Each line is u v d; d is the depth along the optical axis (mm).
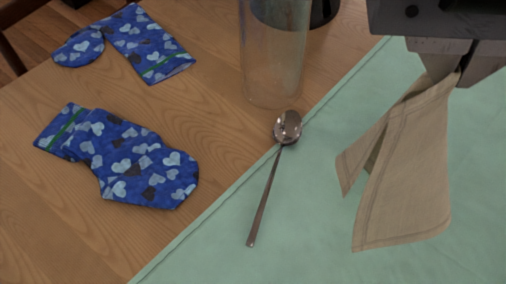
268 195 569
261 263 529
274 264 528
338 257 531
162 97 682
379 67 708
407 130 269
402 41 740
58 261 536
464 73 260
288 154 616
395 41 741
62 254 541
